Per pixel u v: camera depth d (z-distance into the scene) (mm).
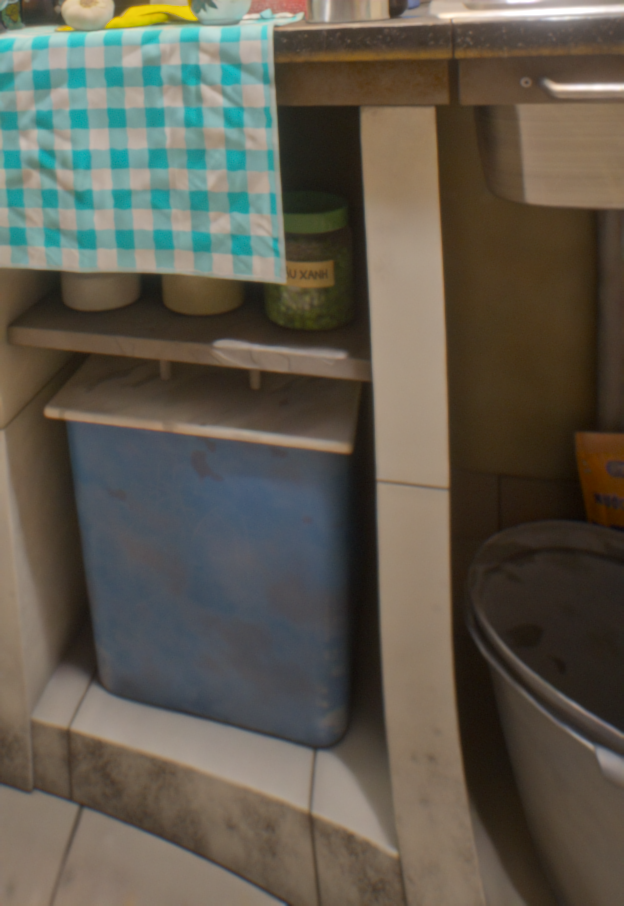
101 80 710
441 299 664
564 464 1127
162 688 834
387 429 686
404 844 709
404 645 695
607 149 677
